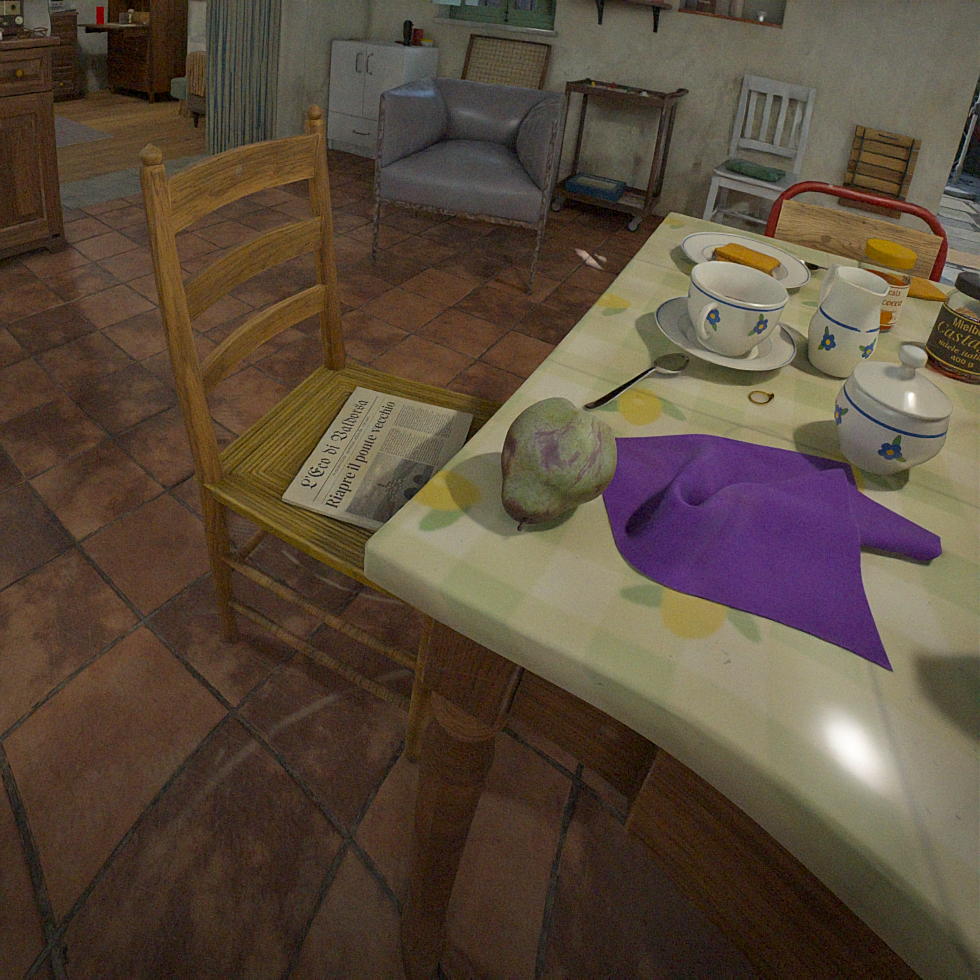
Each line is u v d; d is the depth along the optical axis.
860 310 0.490
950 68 2.392
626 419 0.458
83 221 2.663
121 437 1.367
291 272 2.394
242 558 0.874
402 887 0.608
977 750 0.223
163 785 0.673
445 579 0.304
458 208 2.353
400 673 0.868
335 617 0.718
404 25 3.938
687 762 0.228
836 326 0.505
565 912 0.604
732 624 0.269
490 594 0.295
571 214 3.370
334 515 0.712
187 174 0.698
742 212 3.184
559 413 0.358
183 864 0.613
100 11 5.314
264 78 3.956
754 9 3.125
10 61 1.949
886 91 2.597
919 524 0.332
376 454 0.832
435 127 2.608
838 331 0.502
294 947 0.570
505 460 0.358
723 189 3.129
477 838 0.650
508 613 0.282
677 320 0.594
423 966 0.522
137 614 0.910
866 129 2.665
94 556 1.009
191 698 0.780
